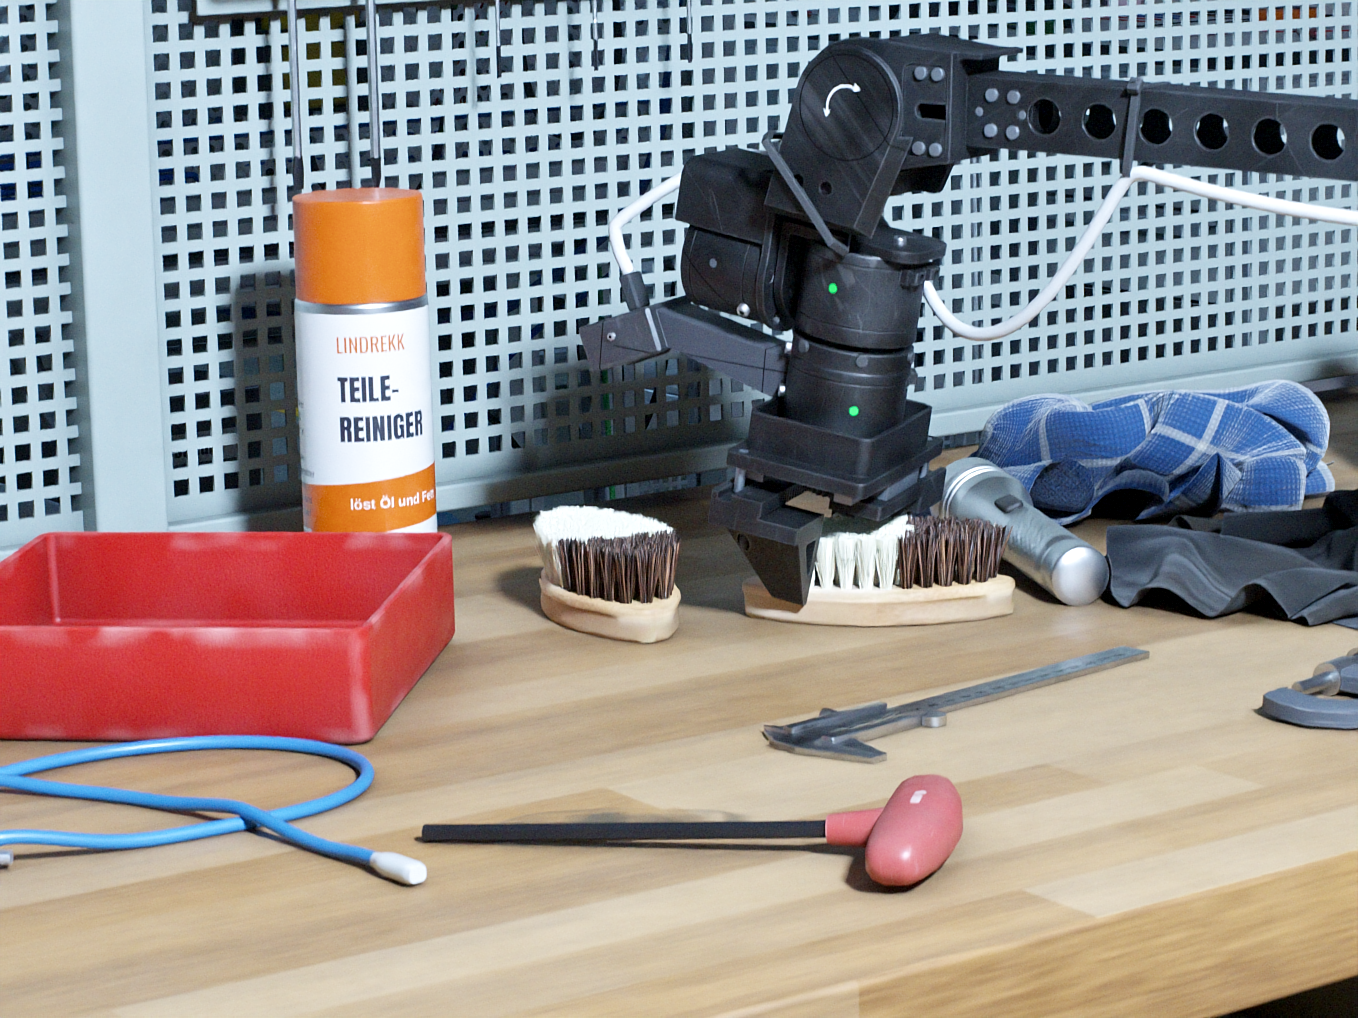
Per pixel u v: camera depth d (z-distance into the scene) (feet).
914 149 5.258
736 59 6.493
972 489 5.940
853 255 5.361
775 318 5.517
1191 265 7.205
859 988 3.857
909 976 3.895
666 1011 3.772
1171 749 4.755
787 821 4.315
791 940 3.999
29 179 5.736
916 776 4.407
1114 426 6.327
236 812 4.468
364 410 5.604
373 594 5.490
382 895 4.198
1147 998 4.108
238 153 5.946
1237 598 5.471
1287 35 7.266
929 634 5.444
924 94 5.239
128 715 4.895
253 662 4.858
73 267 5.786
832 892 4.171
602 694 5.126
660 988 3.846
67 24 5.692
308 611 5.508
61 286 5.797
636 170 6.405
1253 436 6.293
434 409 6.239
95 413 5.802
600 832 4.354
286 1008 3.804
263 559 5.500
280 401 6.062
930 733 4.869
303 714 4.864
